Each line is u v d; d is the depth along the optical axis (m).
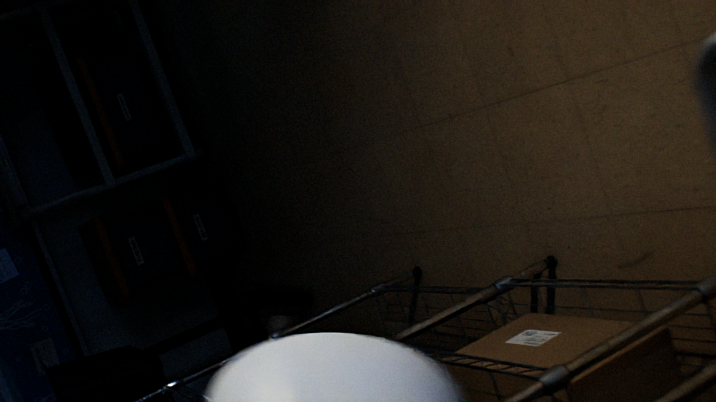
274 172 3.372
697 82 0.530
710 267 1.605
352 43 2.465
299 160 3.112
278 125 3.163
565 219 1.922
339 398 0.208
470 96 2.063
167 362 4.421
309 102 2.859
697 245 1.613
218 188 3.976
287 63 2.897
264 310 4.160
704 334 1.681
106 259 3.791
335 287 3.258
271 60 3.003
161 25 3.931
